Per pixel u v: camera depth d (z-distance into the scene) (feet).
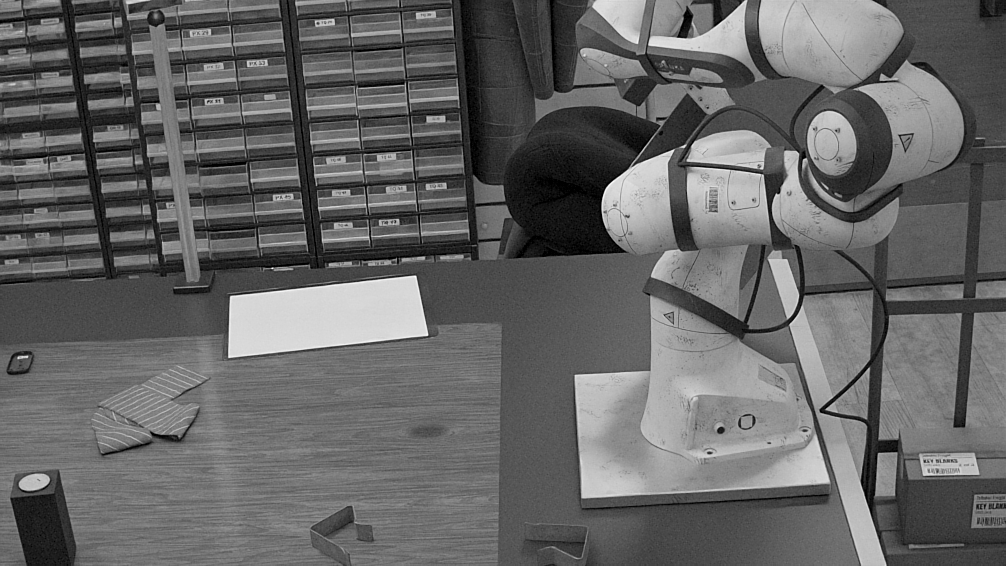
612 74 6.569
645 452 6.979
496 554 6.481
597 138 9.813
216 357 8.100
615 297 8.422
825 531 6.465
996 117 13.824
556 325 8.191
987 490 9.750
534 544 6.532
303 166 10.245
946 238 14.288
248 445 7.335
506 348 8.011
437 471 7.054
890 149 5.554
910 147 5.615
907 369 13.208
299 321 8.391
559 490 6.870
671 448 6.959
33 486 6.389
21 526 6.391
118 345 8.276
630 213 6.382
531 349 7.986
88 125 13.113
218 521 6.800
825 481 6.679
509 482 6.949
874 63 5.727
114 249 13.584
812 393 7.454
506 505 6.795
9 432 7.547
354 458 7.188
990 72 13.650
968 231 9.736
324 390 7.743
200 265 10.512
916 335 13.705
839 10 5.771
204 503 6.928
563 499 6.808
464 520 6.709
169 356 8.138
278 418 7.535
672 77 6.374
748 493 6.692
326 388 7.759
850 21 5.728
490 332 8.160
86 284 8.957
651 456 6.947
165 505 6.929
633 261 8.784
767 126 7.480
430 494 6.897
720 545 6.437
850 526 6.498
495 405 7.523
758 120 7.430
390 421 7.453
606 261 8.805
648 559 6.389
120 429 7.420
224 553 6.588
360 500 6.887
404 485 6.971
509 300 8.468
